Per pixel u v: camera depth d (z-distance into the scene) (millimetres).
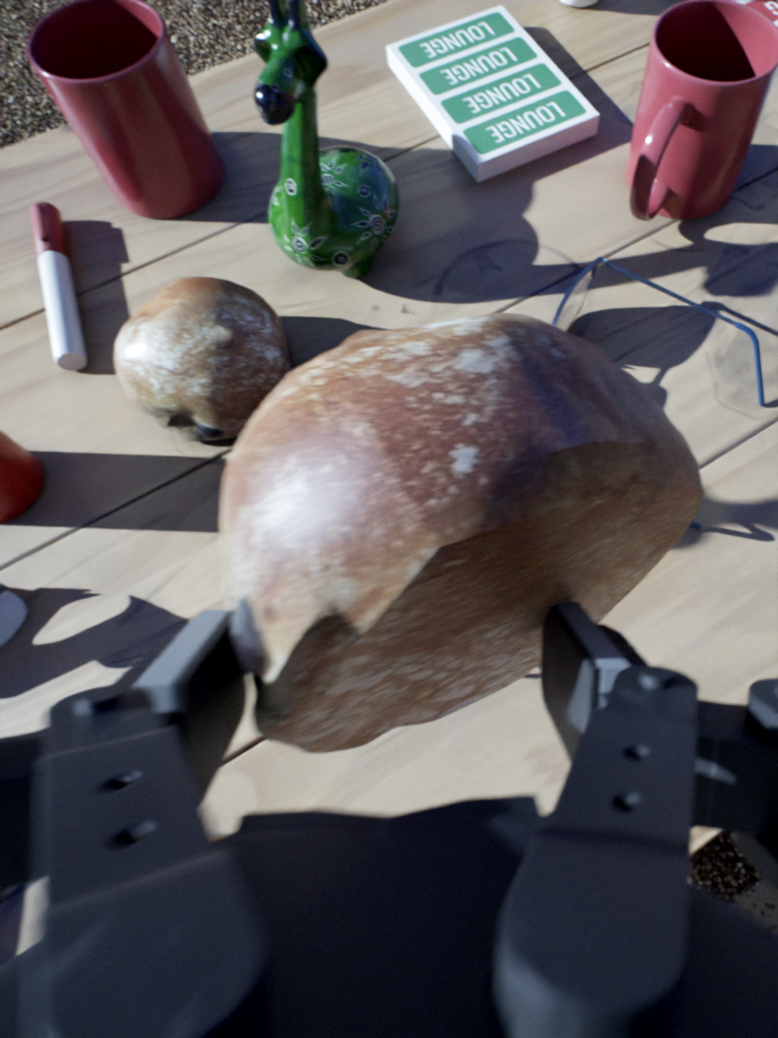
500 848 63
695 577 382
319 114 520
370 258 451
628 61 547
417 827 66
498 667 151
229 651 121
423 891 58
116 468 404
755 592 379
